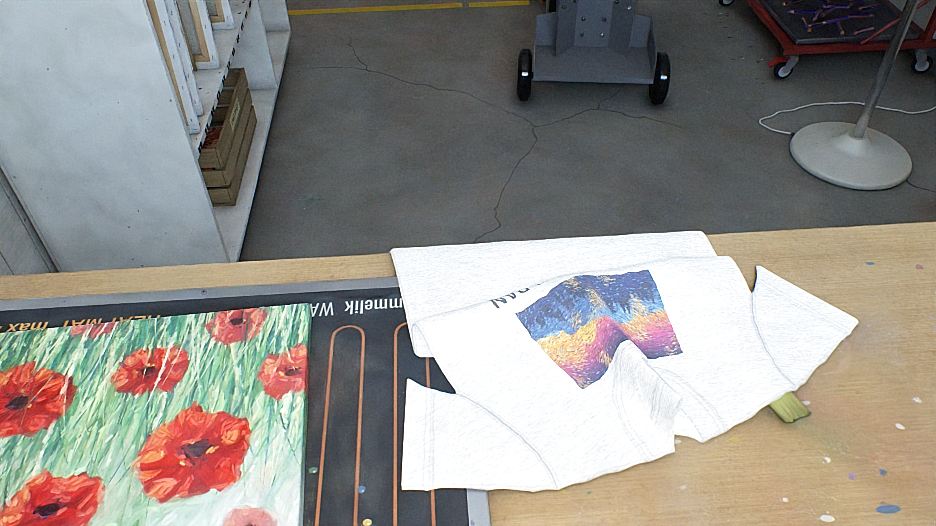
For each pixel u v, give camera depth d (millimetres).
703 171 2400
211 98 1867
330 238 2182
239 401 619
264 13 2919
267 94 2607
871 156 2374
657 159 2452
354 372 662
